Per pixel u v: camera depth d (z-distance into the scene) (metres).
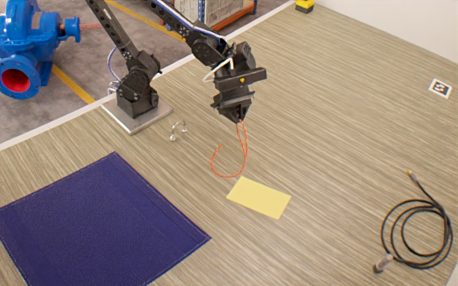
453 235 0.548
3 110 2.440
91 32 3.374
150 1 0.953
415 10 1.309
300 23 1.598
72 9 3.808
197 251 0.706
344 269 0.584
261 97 1.185
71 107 2.470
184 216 0.800
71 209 0.830
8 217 0.795
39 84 2.367
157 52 3.033
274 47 1.446
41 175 0.935
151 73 1.060
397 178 0.780
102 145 1.041
